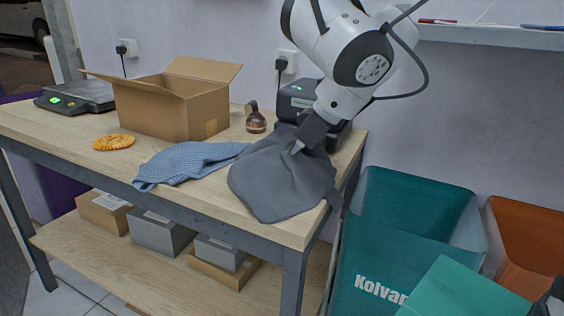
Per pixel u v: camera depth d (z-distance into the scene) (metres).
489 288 0.452
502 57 0.716
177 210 0.614
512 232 0.814
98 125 0.853
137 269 1.010
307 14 0.414
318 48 0.408
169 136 0.766
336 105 0.492
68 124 0.849
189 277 0.991
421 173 0.911
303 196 0.564
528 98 0.724
